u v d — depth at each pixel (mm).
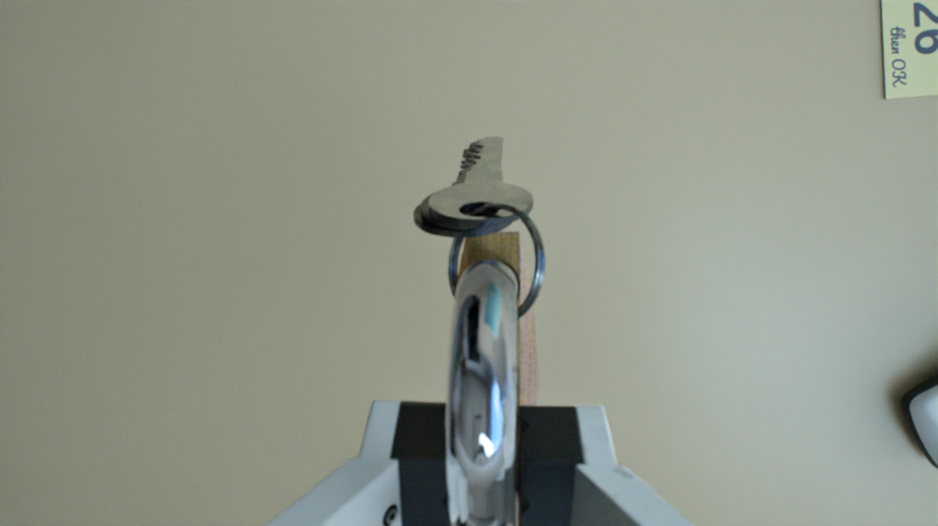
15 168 398
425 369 371
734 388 350
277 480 387
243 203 380
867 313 339
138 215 389
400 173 366
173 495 397
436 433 120
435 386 371
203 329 388
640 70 346
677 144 346
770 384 347
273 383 384
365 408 378
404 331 372
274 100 374
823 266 340
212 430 391
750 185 342
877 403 341
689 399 353
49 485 408
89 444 402
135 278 392
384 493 113
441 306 368
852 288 339
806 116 337
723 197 344
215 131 379
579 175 354
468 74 358
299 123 372
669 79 344
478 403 98
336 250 374
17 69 394
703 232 347
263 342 383
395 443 117
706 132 344
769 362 346
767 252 343
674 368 353
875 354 339
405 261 369
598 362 358
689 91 344
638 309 354
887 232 335
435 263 367
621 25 346
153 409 395
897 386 339
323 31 367
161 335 392
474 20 356
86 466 404
